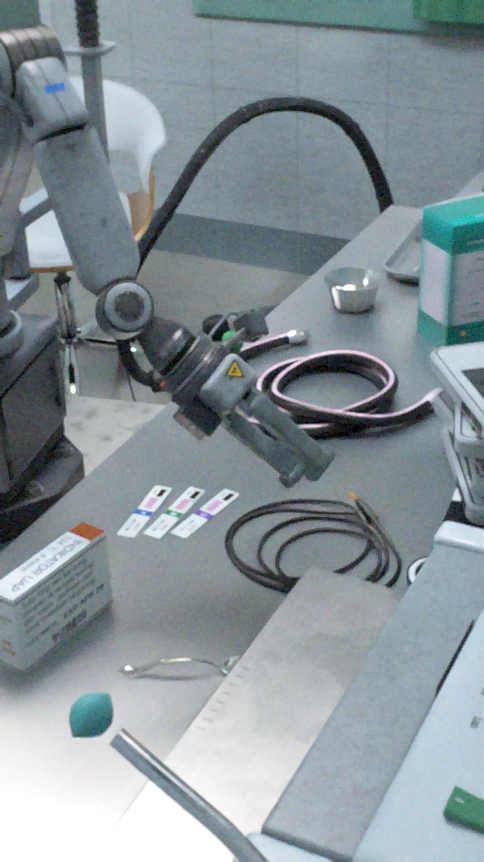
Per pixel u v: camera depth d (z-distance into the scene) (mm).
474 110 3585
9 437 1418
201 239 4237
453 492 1339
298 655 1007
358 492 1344
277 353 1644
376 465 1392
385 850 682
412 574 1177
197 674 1094
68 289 3306
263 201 4053
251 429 1165
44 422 1523
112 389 3439
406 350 1642
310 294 1810
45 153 1077
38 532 1294
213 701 963
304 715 946
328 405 1516
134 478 1382
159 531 1288
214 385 1080
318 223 3998
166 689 1078
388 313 1745
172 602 1185
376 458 1405
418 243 1972
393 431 1457
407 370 1592
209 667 1102
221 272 4148
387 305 1769
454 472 1346
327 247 4024
